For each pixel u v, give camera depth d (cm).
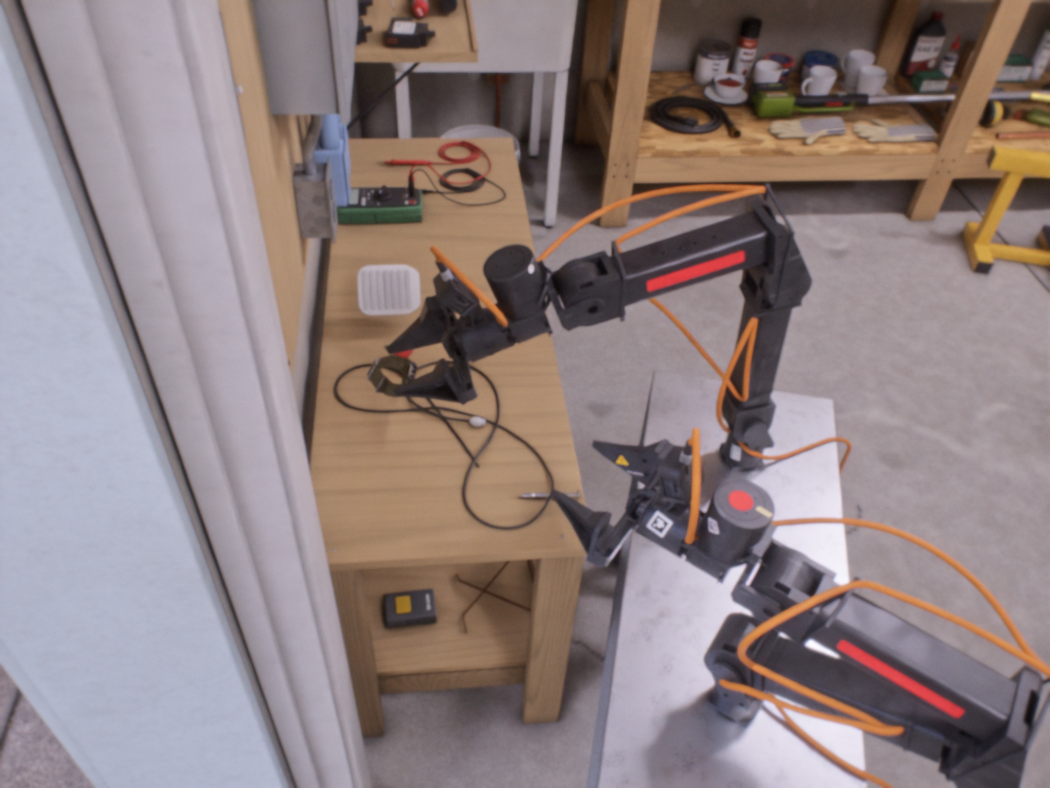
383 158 194.8
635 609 113.9
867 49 307.9
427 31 149.7
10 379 58.8
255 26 103.7
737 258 101.9
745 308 113.4
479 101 306.2
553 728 157.6
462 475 128.3
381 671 147.0
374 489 125.6
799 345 240.1
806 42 303.7
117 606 78.7
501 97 306.0
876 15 299.5
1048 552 191.9
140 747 98.4
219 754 101.7
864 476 205.8
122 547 72.8
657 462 96.3
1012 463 211.1
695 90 293.8
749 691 92.4
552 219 274.2
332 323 152.2
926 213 288.4
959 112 262.9
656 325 243.6
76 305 55.2
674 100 283.8
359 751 120.2
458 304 97.5
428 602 154.1
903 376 232.6
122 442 64.1
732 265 102.4
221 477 72.4
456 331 102.5
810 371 232.3
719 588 116.8
